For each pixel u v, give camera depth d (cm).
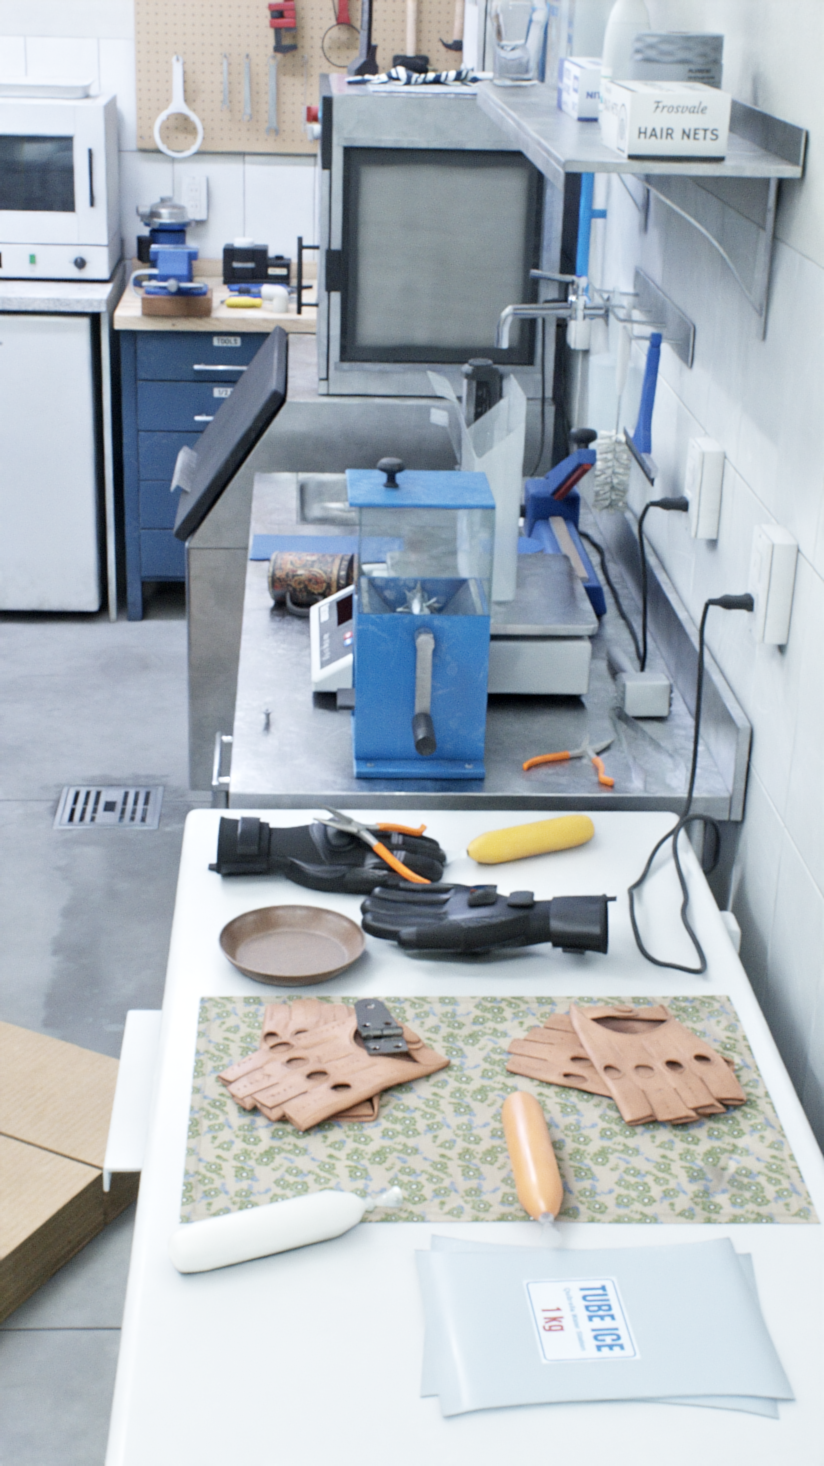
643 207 308.2
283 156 556.1
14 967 366.2
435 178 369.2
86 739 468.1
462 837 223.9
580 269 353.2
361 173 368.2
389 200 370.3
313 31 541.2
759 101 234.8
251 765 241.1
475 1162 165.1
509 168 369.2
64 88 517.2
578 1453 134.1
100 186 516.5
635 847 222.8
